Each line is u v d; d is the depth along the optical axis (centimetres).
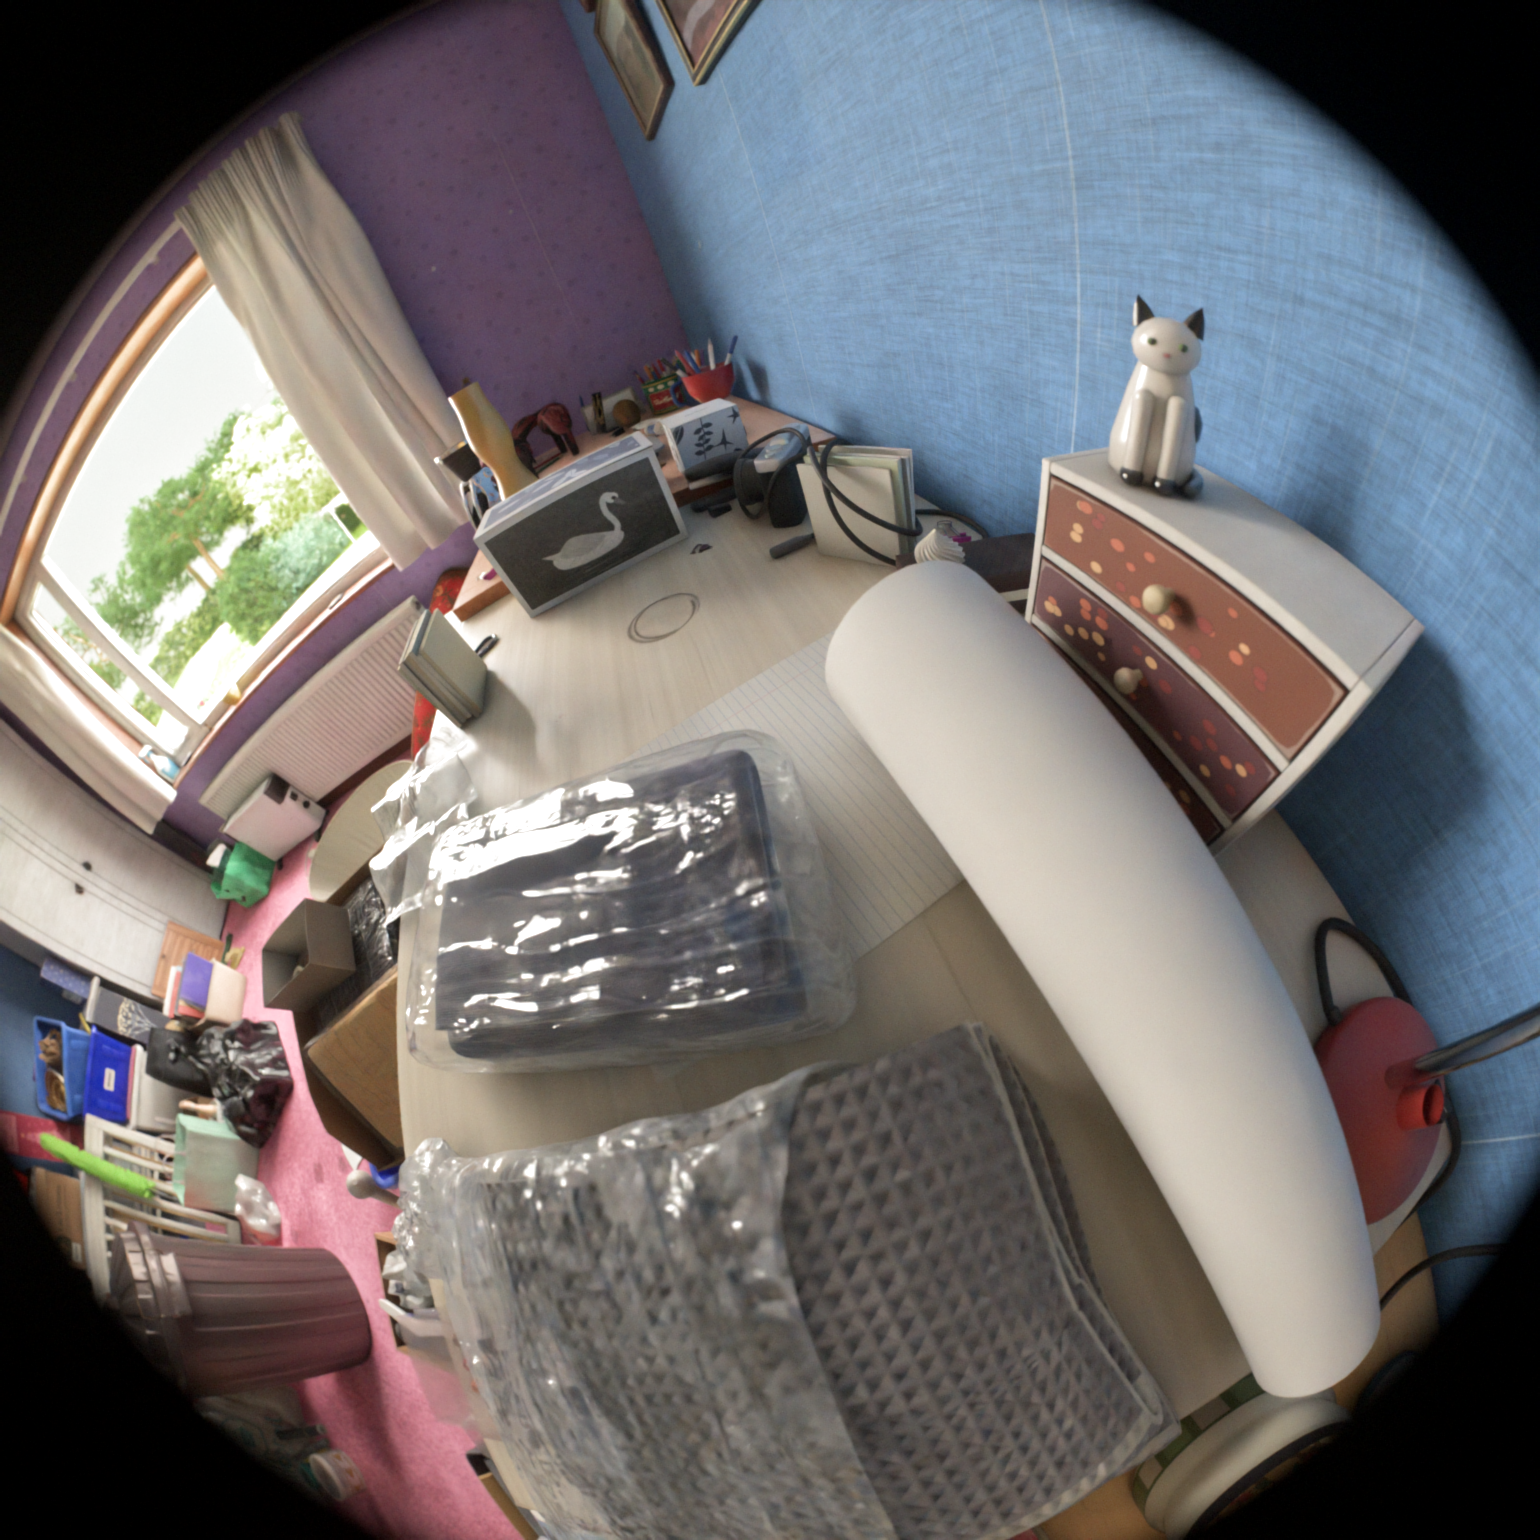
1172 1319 8.0
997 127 9.6
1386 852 12.5
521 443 70.8
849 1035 20.4
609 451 45.6
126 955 86.1
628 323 97.9
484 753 39.1
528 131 39.1
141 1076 65.2
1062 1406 5.3
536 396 105.5
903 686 19.3
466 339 83.0
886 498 33.7
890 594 20.3
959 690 17.5
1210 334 11.1
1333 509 10.5
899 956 22.0
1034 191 12.3
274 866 169.3
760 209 35.5
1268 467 12.8
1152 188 7.1
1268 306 7.4
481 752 39.3
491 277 71.7
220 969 117.2
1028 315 20.5
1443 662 7.5
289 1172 76.7
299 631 129.4
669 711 35.4
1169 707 17.4
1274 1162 7.0
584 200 62.9
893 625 19.8
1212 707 14.8
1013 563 30.0
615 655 41.7
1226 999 10.0
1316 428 9.1
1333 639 8.7
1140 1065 11.2
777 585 41.6
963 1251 10.0
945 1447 5.0
